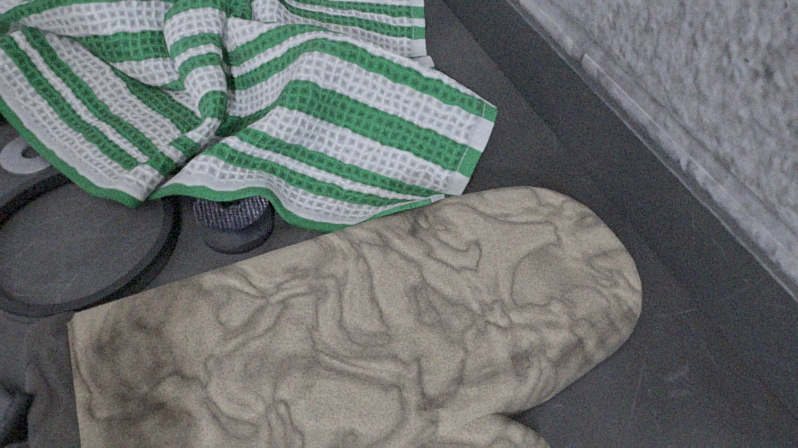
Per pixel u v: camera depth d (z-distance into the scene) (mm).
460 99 337
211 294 275
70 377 248
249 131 317
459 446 235
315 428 236
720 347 286
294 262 287
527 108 395
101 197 341
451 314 270
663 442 257
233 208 324
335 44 329
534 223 304
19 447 252
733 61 253
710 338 289
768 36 235
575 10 342
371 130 343
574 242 297
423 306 272
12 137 372
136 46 368
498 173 357
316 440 233
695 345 286
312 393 246
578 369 259
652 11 287
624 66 317
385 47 424
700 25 263
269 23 349
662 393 271
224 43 376
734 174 274
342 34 333
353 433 235
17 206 331
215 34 359
